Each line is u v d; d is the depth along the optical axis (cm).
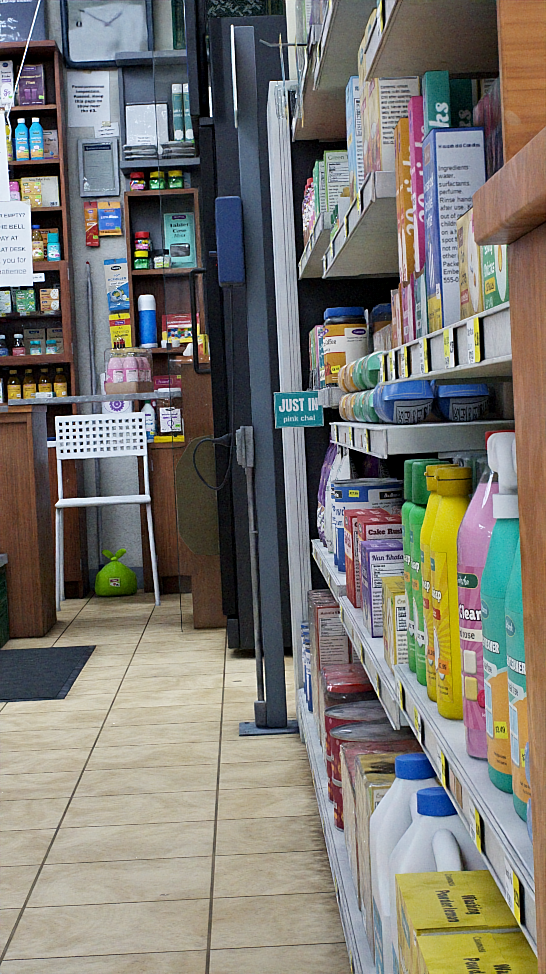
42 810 396.2
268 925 299.0
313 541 452.2
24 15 879.1
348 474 385.5
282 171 455.8
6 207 718.5
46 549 741.4
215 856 347.5
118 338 892.8
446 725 172.6
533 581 86.7
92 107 890.4
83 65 885.0
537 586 85.6
